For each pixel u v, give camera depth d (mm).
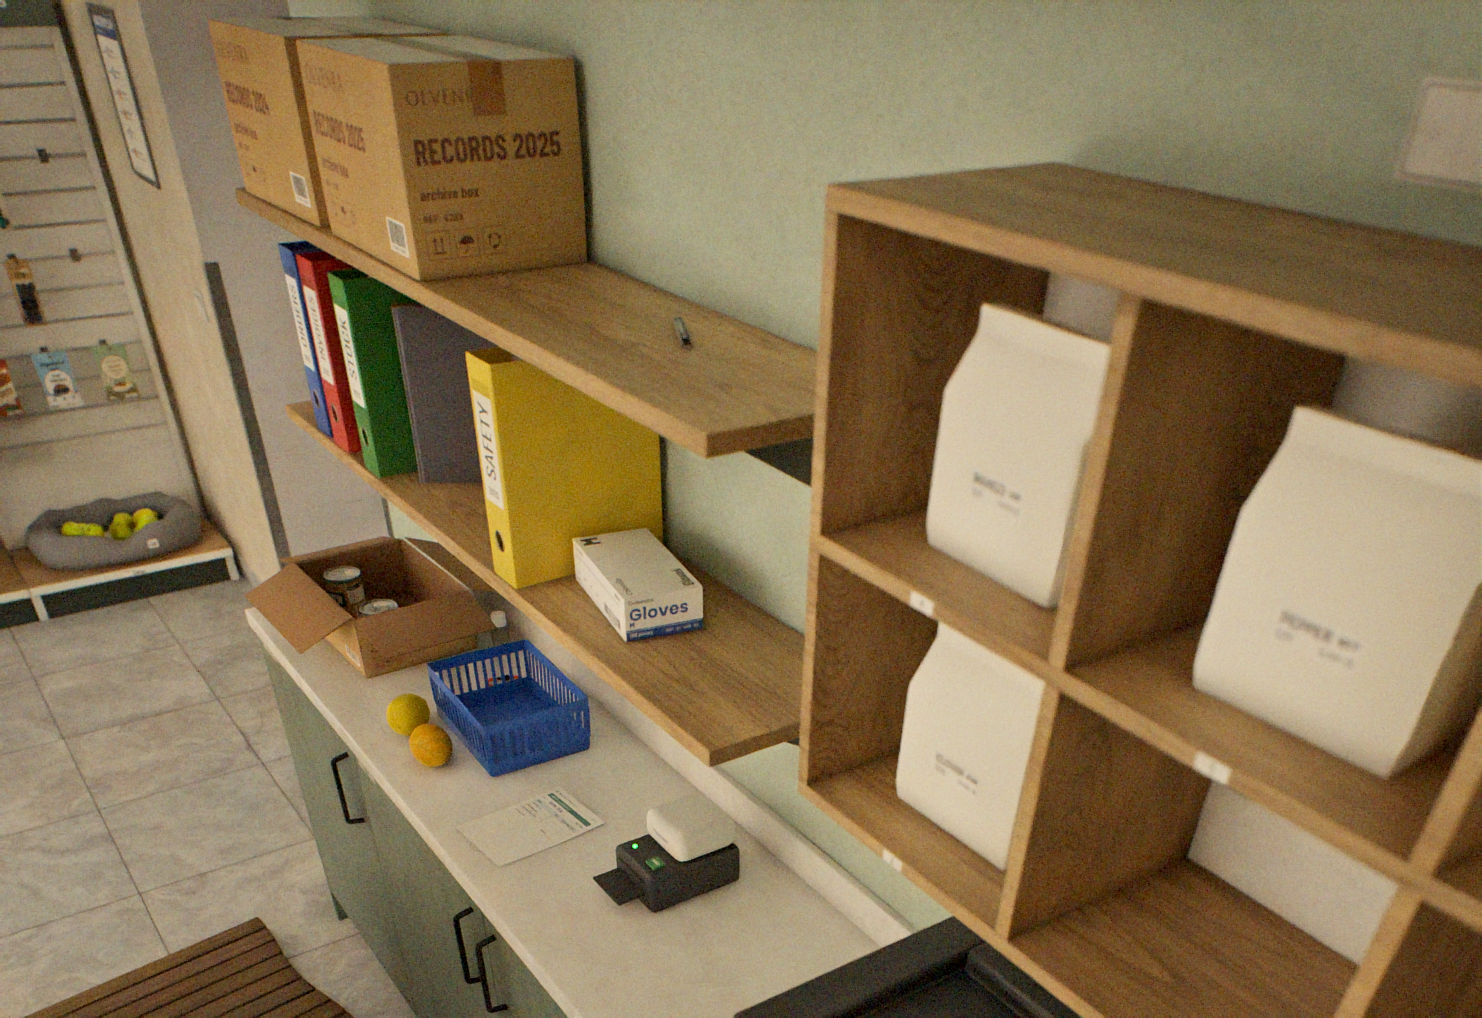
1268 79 937
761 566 1775
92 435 4698
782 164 1423
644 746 2290
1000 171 1062
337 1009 2975
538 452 1744
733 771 2082
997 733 1194
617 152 1689
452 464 2152
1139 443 878
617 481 1848
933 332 1122
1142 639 1018
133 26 3388
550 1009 1887
